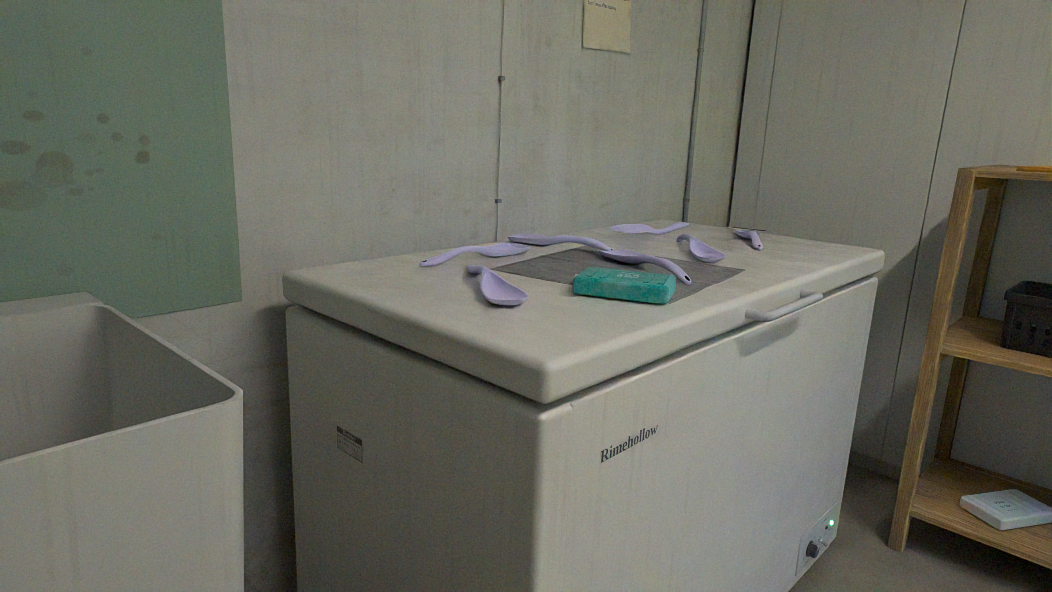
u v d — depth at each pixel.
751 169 2.561
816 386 1.571
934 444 2.272
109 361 1.036
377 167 1.464
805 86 2.383
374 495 1.148
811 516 1.734
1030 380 2.066
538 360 0.838
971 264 2.124
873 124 2.253
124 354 0.983
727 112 2.515
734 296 1.194
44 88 1.019
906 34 2.153
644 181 2.211
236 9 1.195
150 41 1.107
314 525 1.320
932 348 1.818
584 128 1.940
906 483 1.914
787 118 2.441
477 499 0.956
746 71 2.559
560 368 0.840
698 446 1.180
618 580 1.063
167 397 0.881
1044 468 2.077
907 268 2.247
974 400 2.174
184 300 1.222
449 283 1.206
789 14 2.385
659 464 1.089
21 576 0.601
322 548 1.310
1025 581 1.858
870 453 2.417
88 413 1.050
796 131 2.426
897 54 2.178
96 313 1.028
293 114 1.305
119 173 1.110
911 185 2.204
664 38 2.137
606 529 1.007
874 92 2.238
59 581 0.624
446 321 0.978
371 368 1.097
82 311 1.021
